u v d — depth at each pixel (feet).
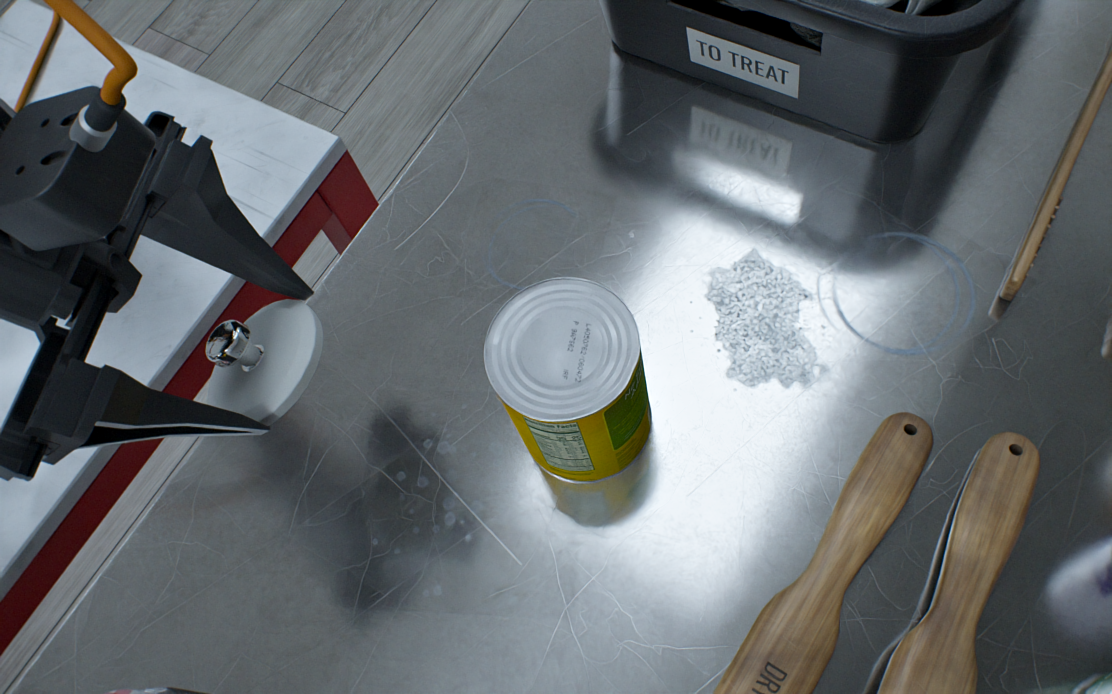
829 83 1.852
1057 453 1.656
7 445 1.158
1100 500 1.614
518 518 1.729
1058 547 1.590
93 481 2.029
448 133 2.126
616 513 1.710
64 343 1.213
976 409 1.708
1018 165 1.909
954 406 1.715
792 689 1.432
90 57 2.486
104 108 0.937
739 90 2.045
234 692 1.660
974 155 1.931
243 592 1.735
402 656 1.650
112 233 1.354
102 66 2.467
